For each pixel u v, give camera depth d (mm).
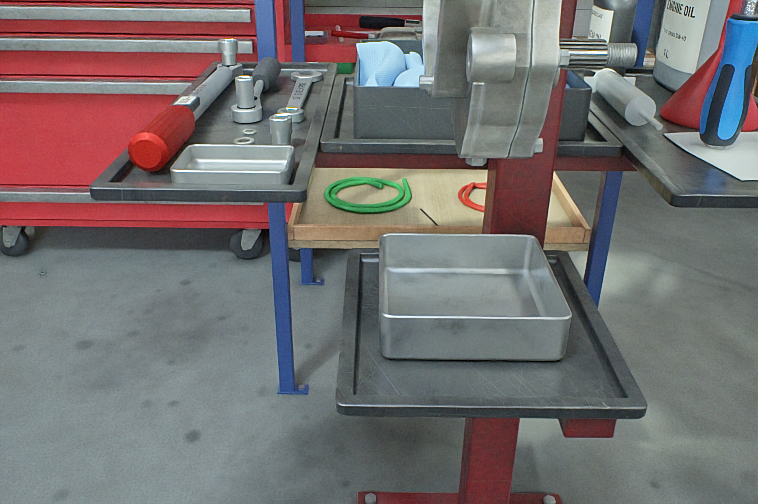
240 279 1616
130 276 1623
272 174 541
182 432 1156
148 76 1459
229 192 536
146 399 1230
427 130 653
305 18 1790
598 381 429
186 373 1298
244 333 1418
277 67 857
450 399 401
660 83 877
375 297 516
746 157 636
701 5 784
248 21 1371
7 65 1439
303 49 1354
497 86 368
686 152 652
